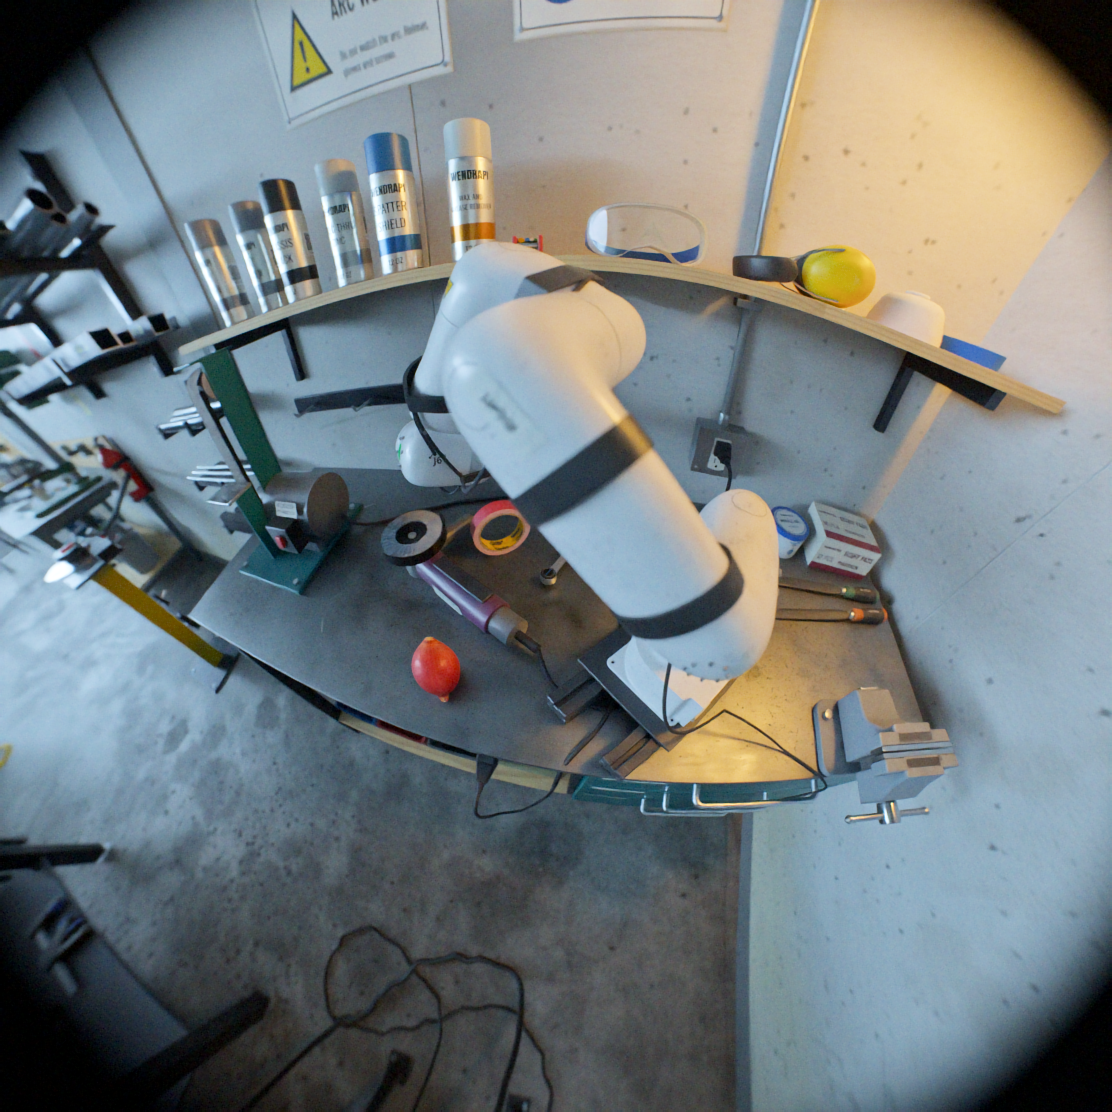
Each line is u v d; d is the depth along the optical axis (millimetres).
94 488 1006
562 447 139
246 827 790
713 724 433
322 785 983
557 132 291
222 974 459
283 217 290
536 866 870
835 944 365
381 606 570
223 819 786
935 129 174
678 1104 353
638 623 185
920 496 495
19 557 1743
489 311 136
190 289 474
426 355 254
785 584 597
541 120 279
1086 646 183
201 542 1641
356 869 783
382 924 665
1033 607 249
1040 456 247
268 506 567
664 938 670
